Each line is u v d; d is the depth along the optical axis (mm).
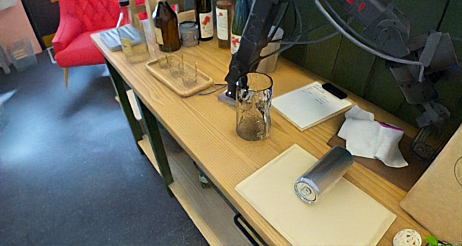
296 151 607
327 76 863
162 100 787
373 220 469
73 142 1909
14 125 2074
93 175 1672
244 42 614
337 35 763
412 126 682
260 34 581
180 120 714
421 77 425
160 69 918
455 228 398
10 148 1862
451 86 561
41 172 1686
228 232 1235
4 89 2537
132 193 1567
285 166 574
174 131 681
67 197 1539
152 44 1103
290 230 461
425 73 425
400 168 568
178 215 1455
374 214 478
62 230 1370
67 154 1815
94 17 2537
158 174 1677
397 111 712
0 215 1418
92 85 2520
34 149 1854
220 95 775
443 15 515
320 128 682
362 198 507
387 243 443
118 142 1905
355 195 512
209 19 1054
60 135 1970
